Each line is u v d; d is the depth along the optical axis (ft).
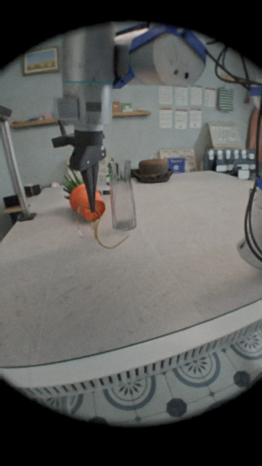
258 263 1.153
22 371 0.648
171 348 0.746
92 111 0.994
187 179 3.866
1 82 4.449
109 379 0.702
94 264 1.320
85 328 0.849
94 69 0.862
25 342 0.771
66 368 0.679
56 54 4.496
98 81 0.909
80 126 1.086
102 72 0.893
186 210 2.206
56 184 5.065
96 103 0.977
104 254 1.432
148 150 6.448
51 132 5.478
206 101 6.143
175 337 0.793
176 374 2.891
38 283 1.154
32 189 4.964
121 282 1.136
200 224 1.831
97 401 2.527
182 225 1.833
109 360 0.712
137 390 2.691
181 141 6.581
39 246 1.597
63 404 1.981
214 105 6.265
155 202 2.552
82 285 1.127
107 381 0.688
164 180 3.662
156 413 2.310
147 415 2.290
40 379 0.626
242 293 0.980
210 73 5.730
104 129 5.823
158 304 0.965
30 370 0.658
